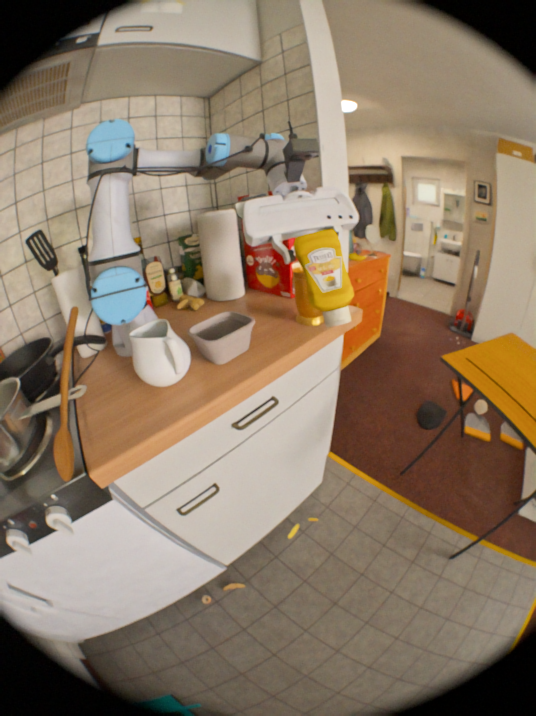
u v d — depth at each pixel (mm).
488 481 836
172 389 356
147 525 319
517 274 1367
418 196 3564
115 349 453
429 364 1773
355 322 562
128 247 291
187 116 542
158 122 492
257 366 395
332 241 326
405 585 553
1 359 370
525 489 683
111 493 264
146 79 303
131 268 304
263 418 461
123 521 276
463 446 1075
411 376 1672
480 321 1861
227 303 656
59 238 466
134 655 250
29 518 145
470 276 2163
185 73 337
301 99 376
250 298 675
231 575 687
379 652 310
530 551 380
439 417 1287
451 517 755
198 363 414
